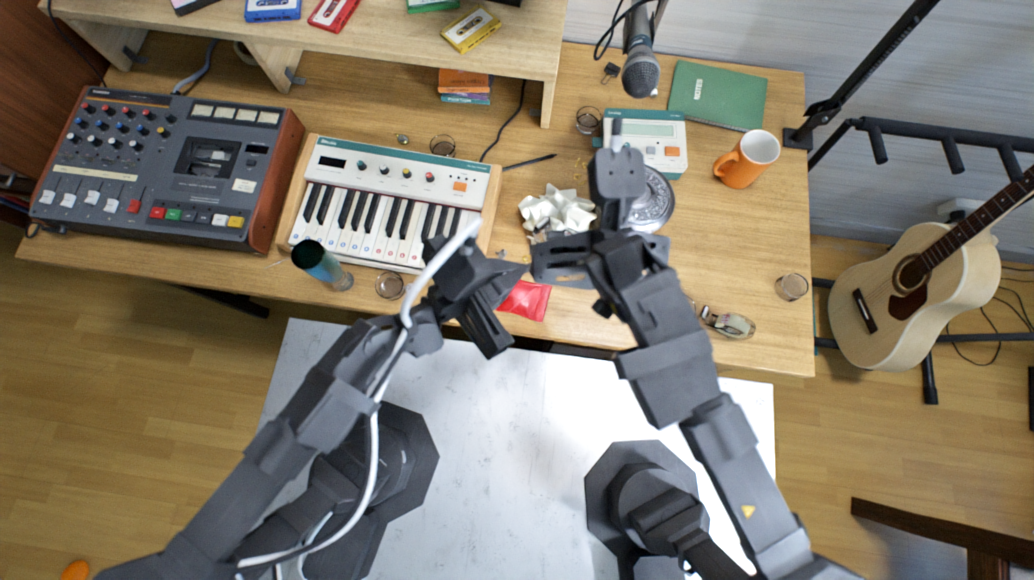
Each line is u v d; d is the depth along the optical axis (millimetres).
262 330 1541
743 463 319
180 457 1423
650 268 379
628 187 372
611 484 722
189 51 961
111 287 1579
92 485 1398
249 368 1504
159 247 834
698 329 318
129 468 1413
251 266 825
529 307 799
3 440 1432
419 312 422
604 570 709
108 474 1407
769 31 906
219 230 771
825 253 1642
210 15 780
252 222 774
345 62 957
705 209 867
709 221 860
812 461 1439
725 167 855
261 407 1469
